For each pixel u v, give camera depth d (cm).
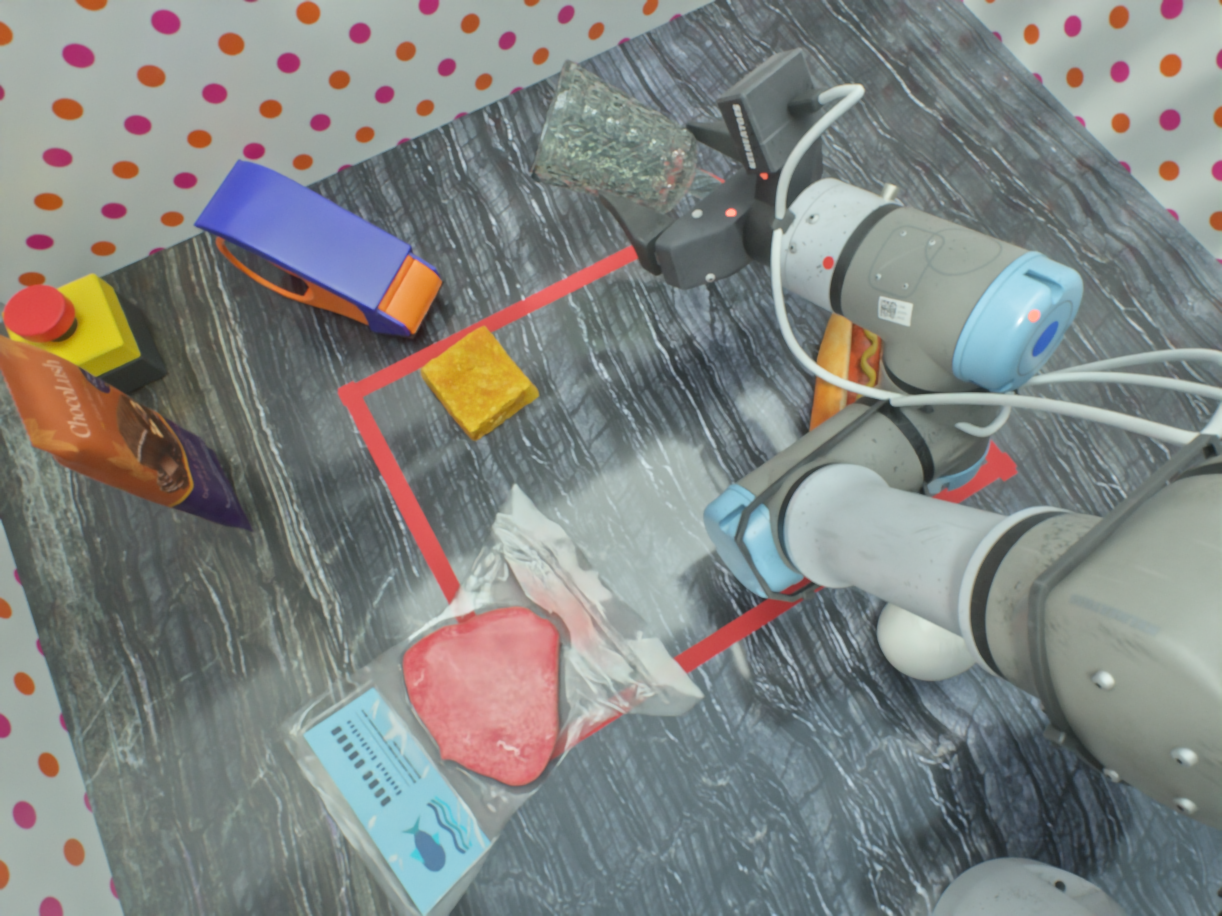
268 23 50.1
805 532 34.8
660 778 47.7
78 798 47.0
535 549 52.6
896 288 34.7
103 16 45.0
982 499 53.5
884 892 45.6
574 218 61.6
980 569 24.1
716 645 50.3
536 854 46.4
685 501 53.7
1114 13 57.4
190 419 56.1
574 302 59.1
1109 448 54.6
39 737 46.6
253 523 53.5
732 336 57.9
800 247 38.3
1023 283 31.4
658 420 55.7
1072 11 60.2
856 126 64.3
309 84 55.3
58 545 53.1
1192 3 52.6
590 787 47.6
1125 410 55.6
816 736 48.4
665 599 51.4
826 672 49.7
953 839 46.5
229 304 59.3
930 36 67.4
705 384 56.6
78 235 56.2
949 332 33.3
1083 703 19.6
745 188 42.2
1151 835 46.5
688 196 62.2
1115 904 42.3
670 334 58.1
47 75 46.2
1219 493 19.9
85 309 53.1
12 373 36.3
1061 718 20.9
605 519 53.3
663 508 53.5
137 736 48.9
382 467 54.7
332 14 51.8
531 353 57.6
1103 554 20.3
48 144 49.6
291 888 46.0
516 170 63.2
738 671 49.8
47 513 53.9
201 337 58.4
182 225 60.0
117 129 51.0
